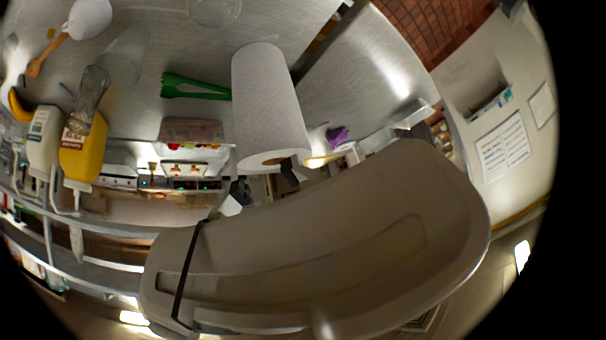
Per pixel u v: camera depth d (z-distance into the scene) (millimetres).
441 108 3699
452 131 3330
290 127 236
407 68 440
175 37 261
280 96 258
